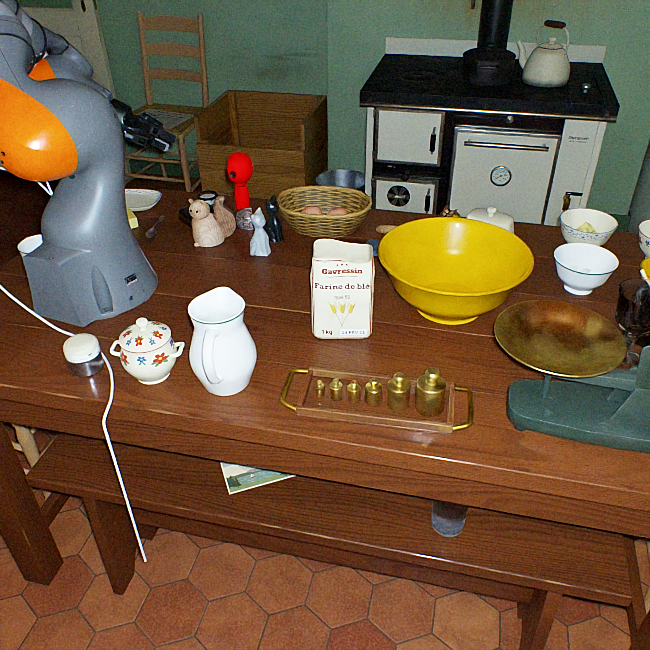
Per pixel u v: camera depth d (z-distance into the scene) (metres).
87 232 1.244
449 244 1.393
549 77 2.422
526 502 1.069
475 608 1.596
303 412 1.068
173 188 3.670
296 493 1.346
